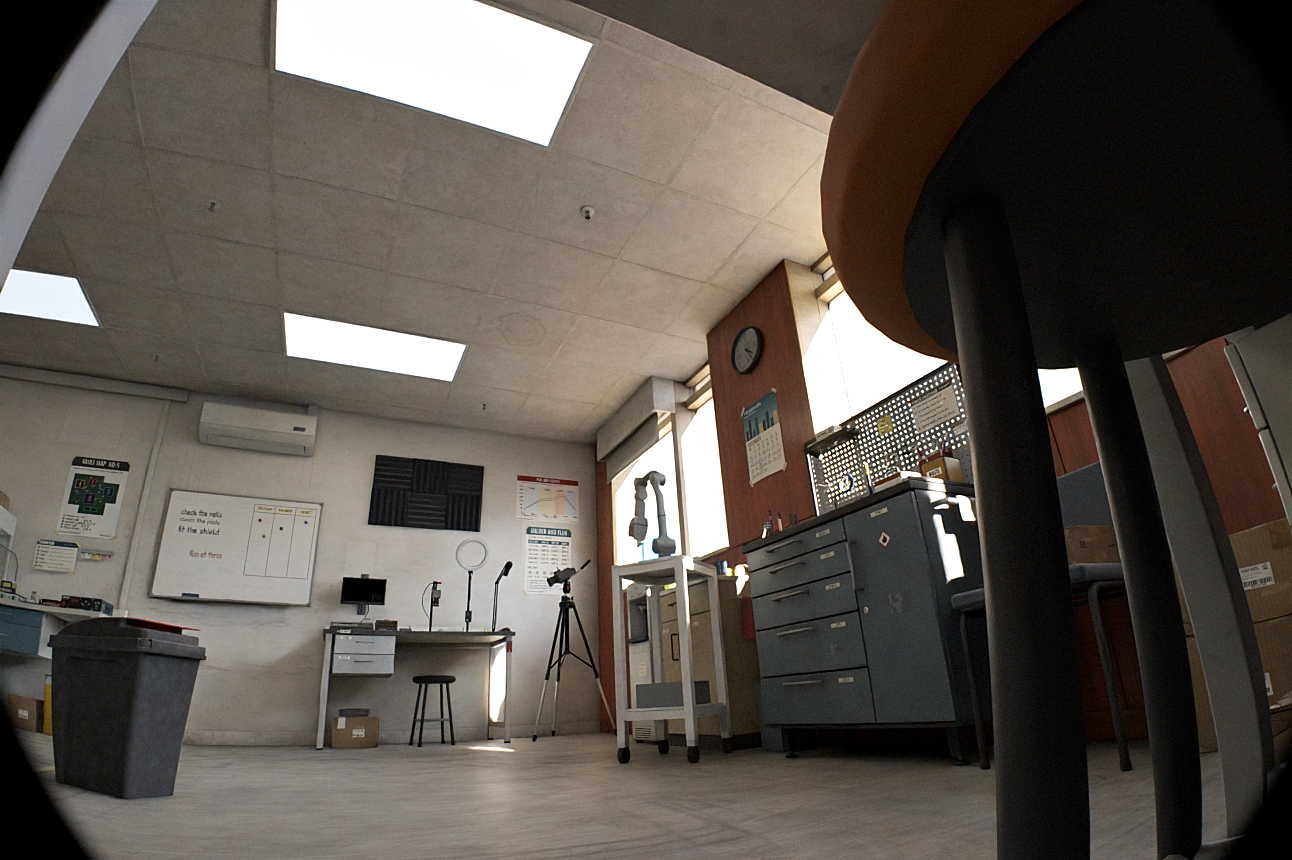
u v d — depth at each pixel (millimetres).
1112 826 836
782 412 3423
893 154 186
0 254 170
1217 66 141
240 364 4258
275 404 4828
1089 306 256
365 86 2371
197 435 4462
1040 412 164
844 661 2083
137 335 3801
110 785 1422
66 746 1460
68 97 190
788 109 2642
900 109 173
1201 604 458
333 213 3018
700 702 2681
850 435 2805
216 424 4385
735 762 2333
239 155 2611
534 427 5594
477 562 5113
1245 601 448
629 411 5124
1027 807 129
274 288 3518
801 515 3167
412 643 4579
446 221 3148
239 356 4160
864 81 179
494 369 4586
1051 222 205
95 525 3905
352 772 2427
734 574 3291
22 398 3910
